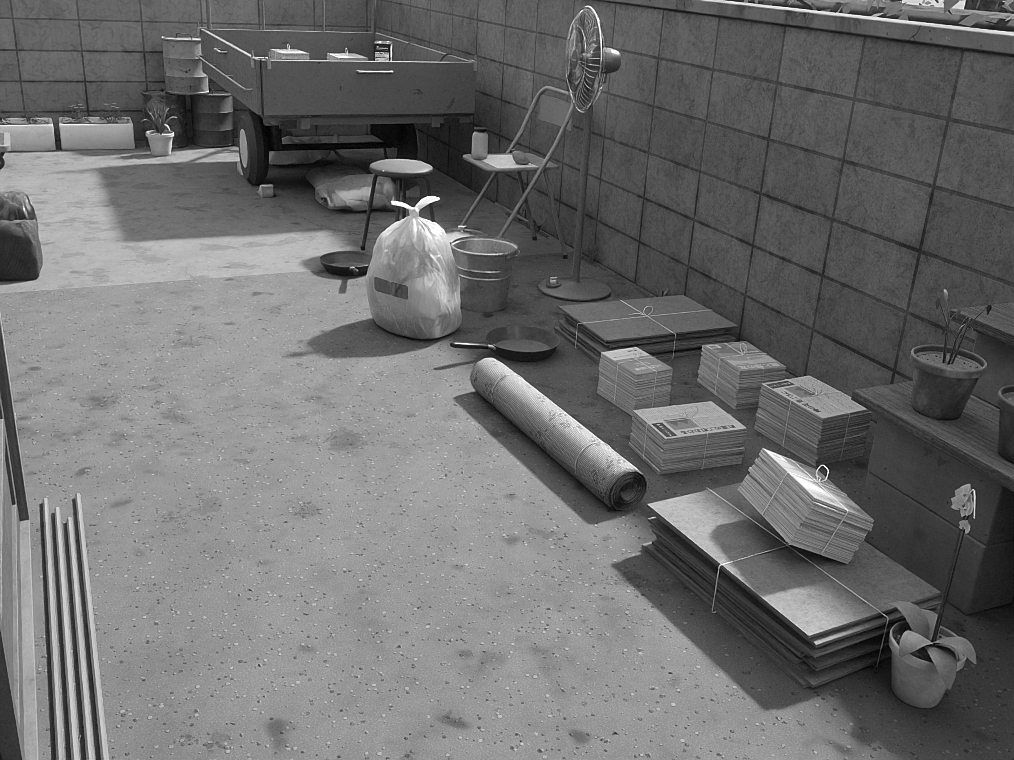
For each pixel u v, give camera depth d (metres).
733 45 3.861
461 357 3.747
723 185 4.016
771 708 2.067
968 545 2.373
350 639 2.198
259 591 2.341
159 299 4.154
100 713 1.931
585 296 4.440
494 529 2.647
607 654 2.199
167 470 2.842
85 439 2.986
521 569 2.483
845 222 3.427
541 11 5.246
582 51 4.175
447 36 6.440
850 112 3.349
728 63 3.901
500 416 3.291
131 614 2.236
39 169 6.225
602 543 2.613
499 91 5.823
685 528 2.452
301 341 3.808
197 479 2.804
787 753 1.952
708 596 2.386
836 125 3.414
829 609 2.174
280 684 2.053
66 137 6.768
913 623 2.093
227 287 4.342
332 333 3.903
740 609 2.310
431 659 2.151
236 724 1.942
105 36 6.948
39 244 4.286
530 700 2.050
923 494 2.485
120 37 6.988
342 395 3.376
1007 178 2.835
